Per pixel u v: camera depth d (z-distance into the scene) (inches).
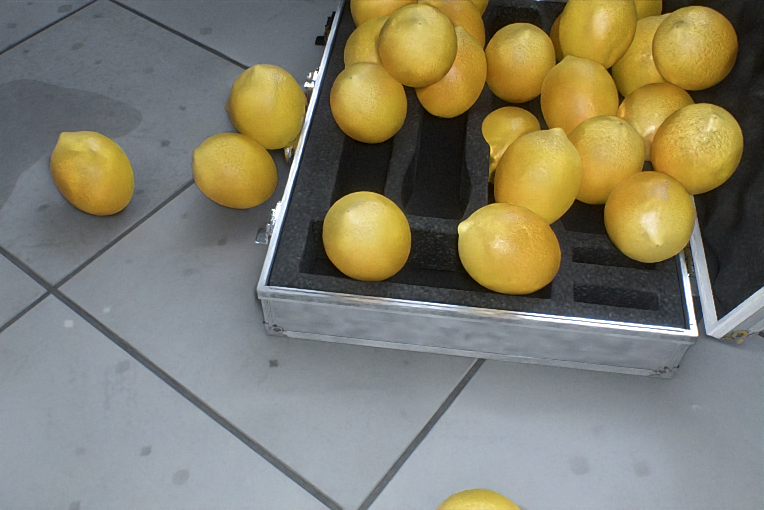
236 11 33.62
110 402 21.20
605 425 20.90
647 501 19.52
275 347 22.43
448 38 22.52
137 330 22.75
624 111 23.39
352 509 19.34
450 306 20.64
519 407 21.24
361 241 20.07
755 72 22.76
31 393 21.34
